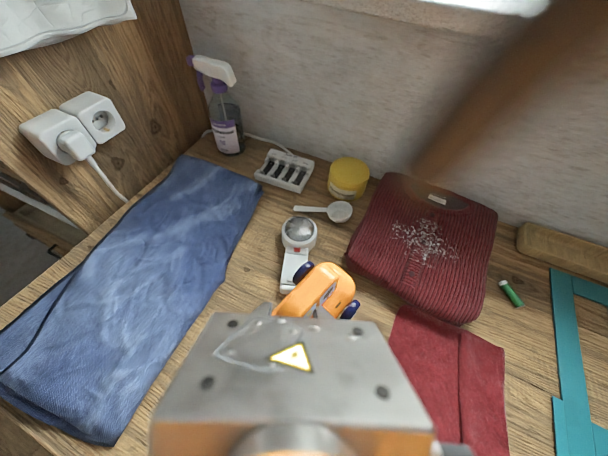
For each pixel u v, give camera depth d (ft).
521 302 1.609
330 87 1.862
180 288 1.557
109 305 1.494
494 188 1.875
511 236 1.945
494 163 1.750
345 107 1.922
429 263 1.602
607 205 1.656
